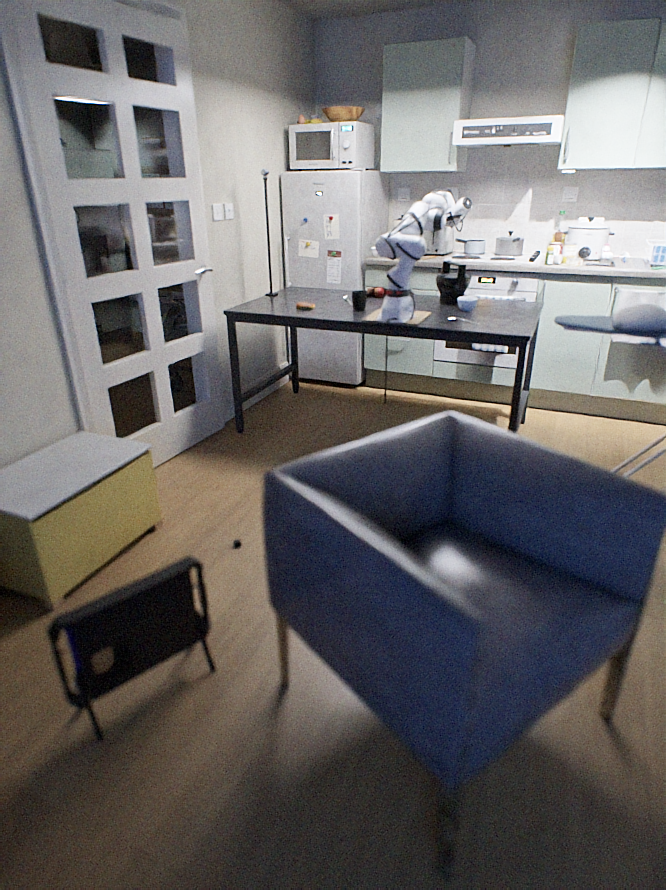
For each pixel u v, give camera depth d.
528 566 1.436
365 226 3.716
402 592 1.046
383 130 3.620
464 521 1.609
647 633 1.885
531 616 1.275
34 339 2.228
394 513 1.492
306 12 3.627
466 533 1.584
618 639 1.358
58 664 1.452
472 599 1.305
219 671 1.757
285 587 1.448
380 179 3.830
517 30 3.403
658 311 2.138
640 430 3.393
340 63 3.856
